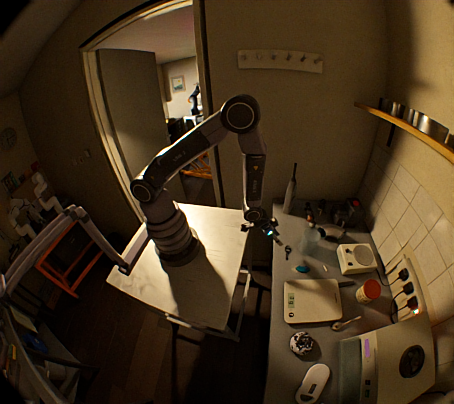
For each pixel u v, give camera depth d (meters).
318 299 0.496
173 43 1.829
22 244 0.666
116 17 0.316
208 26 0.433
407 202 0.443
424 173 0.344
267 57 0.506
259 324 1.116
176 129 3.822
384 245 0.574
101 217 1.476
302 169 0.853
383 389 0.102
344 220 0.728
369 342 0.236
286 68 0.526
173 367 0.807
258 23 0.412
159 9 0.358
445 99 0.161
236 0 0.335
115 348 0.824
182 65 3.322
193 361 0.869
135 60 0.876
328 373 0.284
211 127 0.328
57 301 0.976
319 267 0.615
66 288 0.939
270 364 0.353
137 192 0.442
